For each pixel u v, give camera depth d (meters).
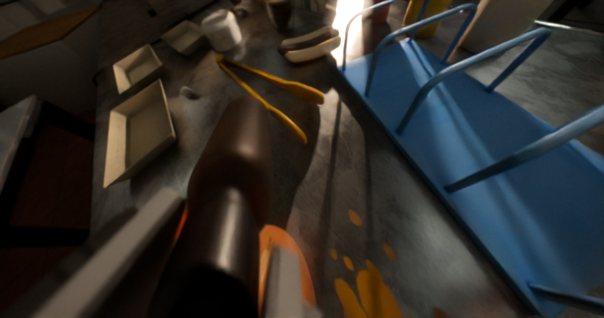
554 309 0.121
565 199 0.155
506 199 0.163
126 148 0.296
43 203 1.032
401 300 0.144
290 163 0.235
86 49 1.336
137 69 0.483
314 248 0.174
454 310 0.136
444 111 0.229
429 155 0.198
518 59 0.196
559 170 0.169
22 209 1.031
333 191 0.204
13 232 0.580
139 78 0.449
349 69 0.313
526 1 0.227
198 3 0.694
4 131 0.440
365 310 0.143
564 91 0.231
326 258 0.168
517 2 0.232
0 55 1.167
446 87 0.252
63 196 1.038
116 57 0.562
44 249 0.863
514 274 0.134
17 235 0.583
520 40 0.157
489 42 0.276
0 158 0.377
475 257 0.152
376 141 0.233
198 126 0.307
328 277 0.160
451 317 0.134
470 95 0.237
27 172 1.213
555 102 0.224
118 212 0.234
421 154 0.201
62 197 1.035
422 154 0.200
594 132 0.195
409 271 0.153
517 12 0.237
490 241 0.147
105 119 0.367
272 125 0.280
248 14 0.596
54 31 1.321
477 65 0.284
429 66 0.284
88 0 1.902
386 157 0.218
